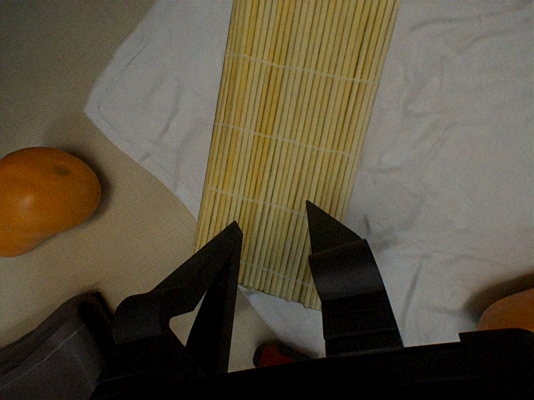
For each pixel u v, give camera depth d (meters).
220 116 0.262
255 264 0.270
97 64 0.289
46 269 0.323
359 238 0.119
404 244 0.253
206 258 0.151
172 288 0.125
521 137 0.231
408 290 0.257
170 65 0.276
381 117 0.247
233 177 0.265
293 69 0.246
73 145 0.303
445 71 0.235
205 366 0.143
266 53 0.248
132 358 0.113
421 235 0.250
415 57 0.238
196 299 0.137
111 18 0.282
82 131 0.300
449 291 0.251
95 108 0.293
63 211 0.254
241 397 0.089
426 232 0.249
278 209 0.262
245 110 0.257
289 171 0.257
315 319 0.274
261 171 0.262
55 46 0.295
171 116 0.281
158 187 0.291
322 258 0.104
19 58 0.303
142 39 0.278
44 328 0.295
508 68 0.228
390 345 0.085
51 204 0.248
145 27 0.276
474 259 0.244
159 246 0.297
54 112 0.303
